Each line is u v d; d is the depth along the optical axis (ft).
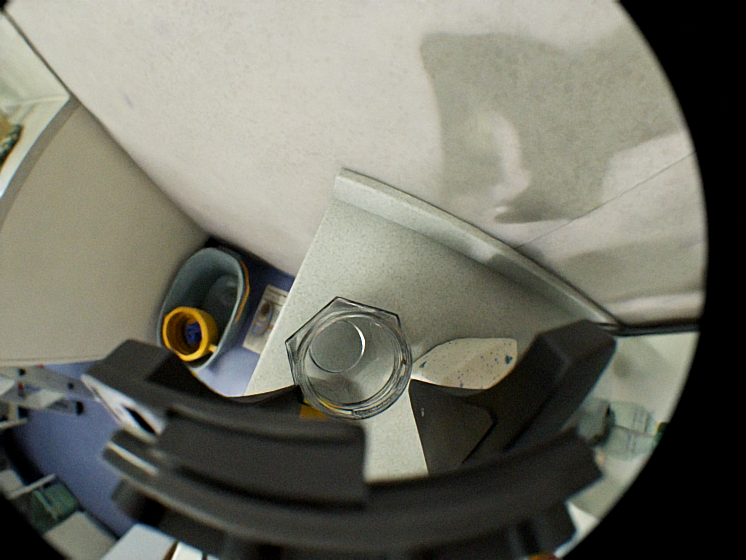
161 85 0.562
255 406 0.232
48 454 1.867
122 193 1.440
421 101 0.375
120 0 0.237
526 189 0.406
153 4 0.265
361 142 0.568
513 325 0.660
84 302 1.305
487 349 0.440
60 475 1.736
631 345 0.371
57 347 1.035
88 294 1.339
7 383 1.064
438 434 0.223
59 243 0.980
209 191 1.407
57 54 0.394
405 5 0.209
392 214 0.733
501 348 0.437
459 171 0.492
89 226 1.215
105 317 1.579
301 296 0.704
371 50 0.315
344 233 0.764
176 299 2.576
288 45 0.358
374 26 0.266
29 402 1.449
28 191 0.657
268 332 3.132
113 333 1.715
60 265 1.021
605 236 0.315
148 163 1.350
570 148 0.246
